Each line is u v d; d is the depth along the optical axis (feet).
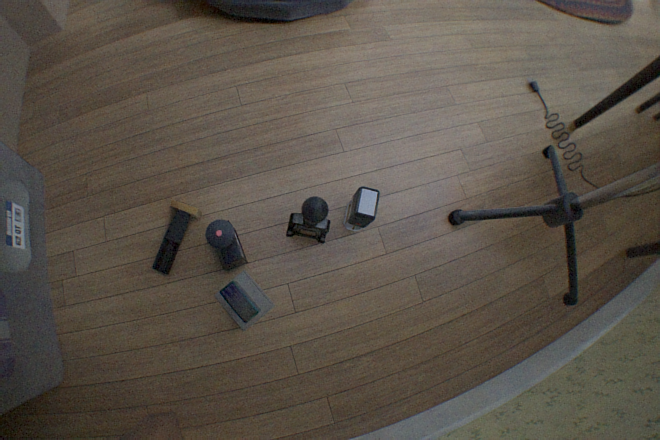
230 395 1.697
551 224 1.674
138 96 2.261
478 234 1.943
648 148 2.156
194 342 1.784
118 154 2.127
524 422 1.123
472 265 1.887
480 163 2.086
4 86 2.044
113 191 2.050
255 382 1.719
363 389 1.697
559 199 1.580
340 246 1.937
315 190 2.036
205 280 1.887
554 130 2.177
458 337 1.763
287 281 1.883
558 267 1.860
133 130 2.178
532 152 2.115
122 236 1.964
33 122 2.233
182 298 1.857
